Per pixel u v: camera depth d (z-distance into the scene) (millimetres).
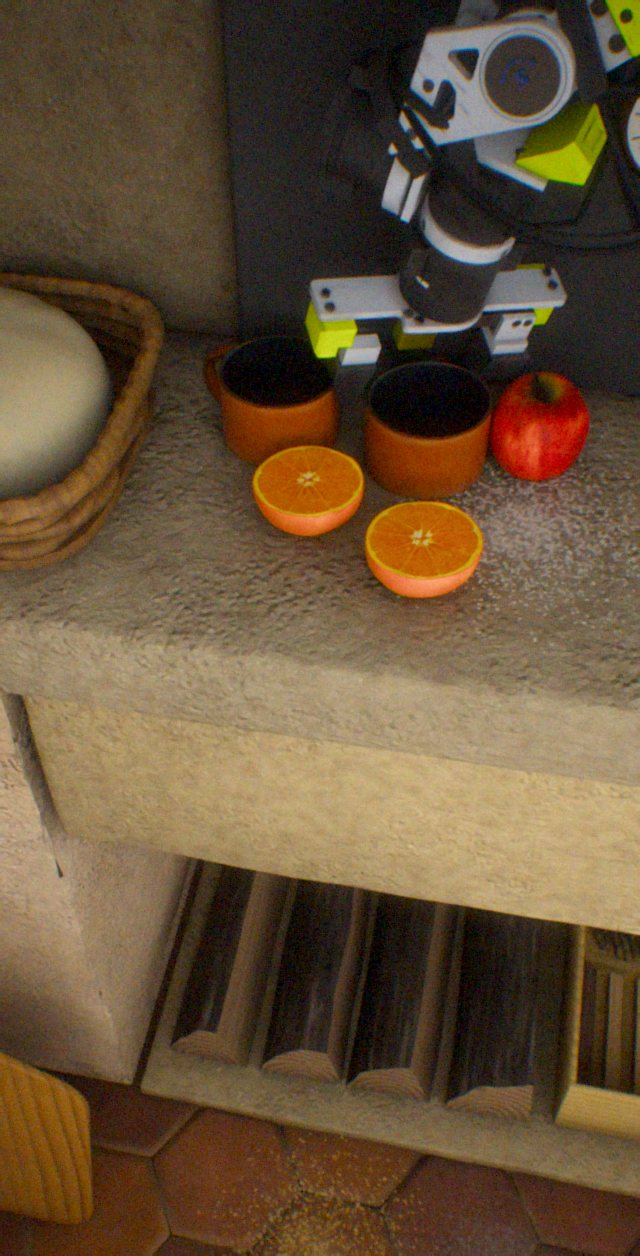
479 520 777
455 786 840
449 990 1522
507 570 750
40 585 760
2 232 881
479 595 738
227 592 749
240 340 882
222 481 814
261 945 1534
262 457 812
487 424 769
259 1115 1441
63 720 884
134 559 771
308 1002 1425
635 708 681
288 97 732
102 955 1260
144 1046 1512
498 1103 1387
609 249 558
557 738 709
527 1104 1375
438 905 1495
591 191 697
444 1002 1503
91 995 1286
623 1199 1373
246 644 721
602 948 1531
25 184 846
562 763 727
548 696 689
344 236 796
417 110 596
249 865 989
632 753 705
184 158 804
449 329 721
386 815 890
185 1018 1467
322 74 717
